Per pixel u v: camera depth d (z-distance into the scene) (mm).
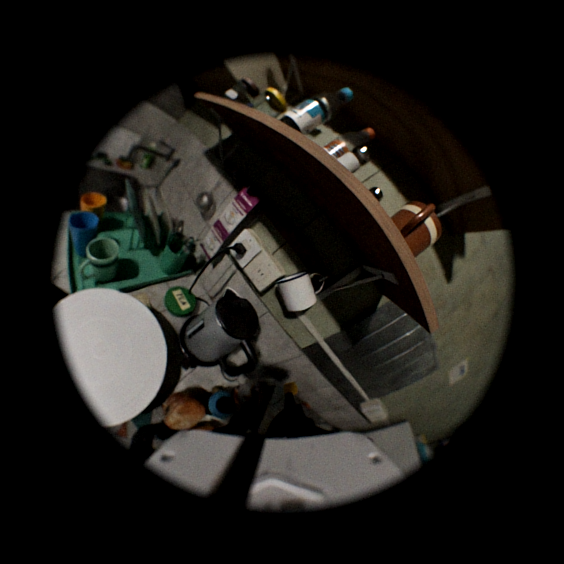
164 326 282
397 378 327
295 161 168
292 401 86
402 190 226
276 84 181
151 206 237
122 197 377
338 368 390
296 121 136
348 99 105
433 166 130
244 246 349
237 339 250
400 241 108
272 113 252
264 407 291
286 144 133
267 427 236
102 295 134
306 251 331
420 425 320
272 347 444
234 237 391
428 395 291
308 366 418
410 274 111
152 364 165
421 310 116
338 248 319
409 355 300
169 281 368
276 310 415
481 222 92
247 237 341
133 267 265
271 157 257
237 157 334
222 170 350
